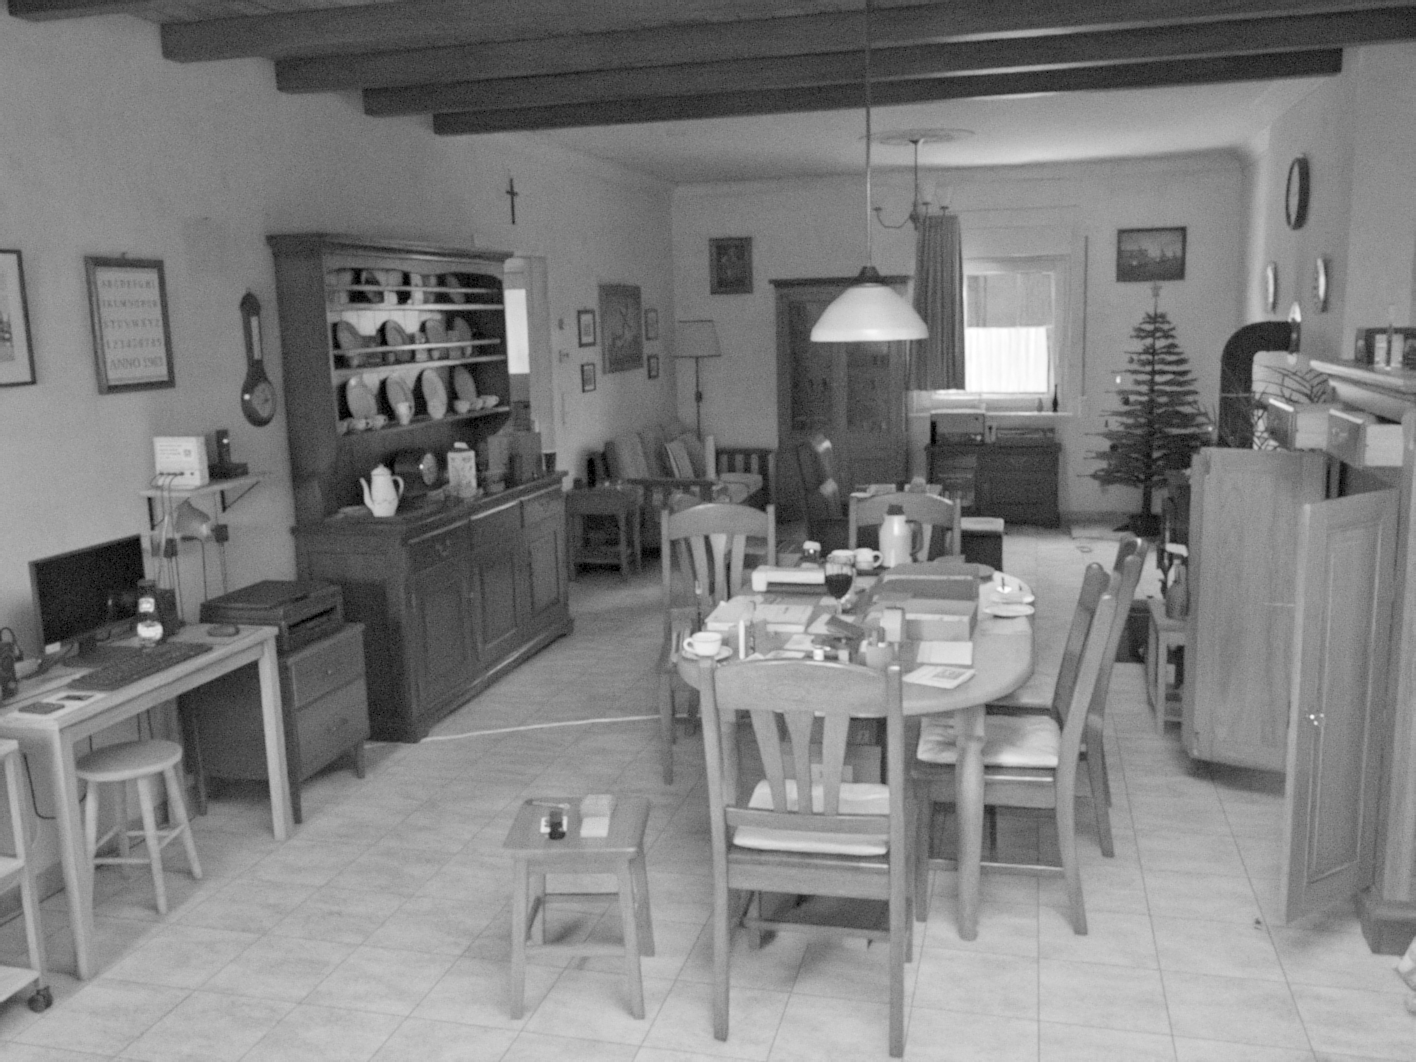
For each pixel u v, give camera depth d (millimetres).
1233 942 3378
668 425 9675
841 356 9827
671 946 3439
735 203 10244
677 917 3603
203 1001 3225
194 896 3820
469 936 3526
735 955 3382
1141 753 4804
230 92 4700
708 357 10526
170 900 3798
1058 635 6538
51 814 3901
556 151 7747
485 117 6196
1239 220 9330
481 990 3241
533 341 7835
